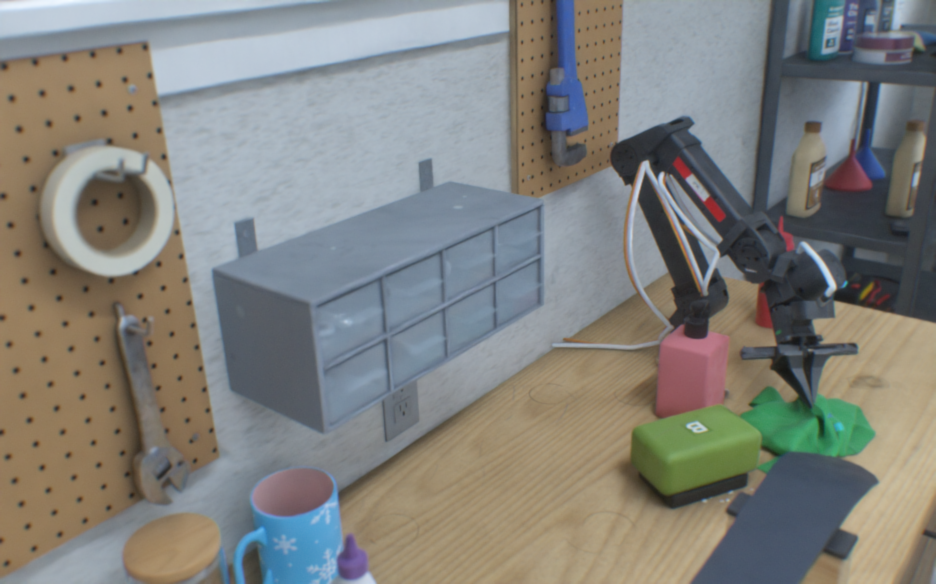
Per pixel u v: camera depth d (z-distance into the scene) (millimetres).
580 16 1314
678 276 1391
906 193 2057
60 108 727
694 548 1020
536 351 1480
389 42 1020
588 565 999
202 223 891
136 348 815
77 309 780
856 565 983
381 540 1054
